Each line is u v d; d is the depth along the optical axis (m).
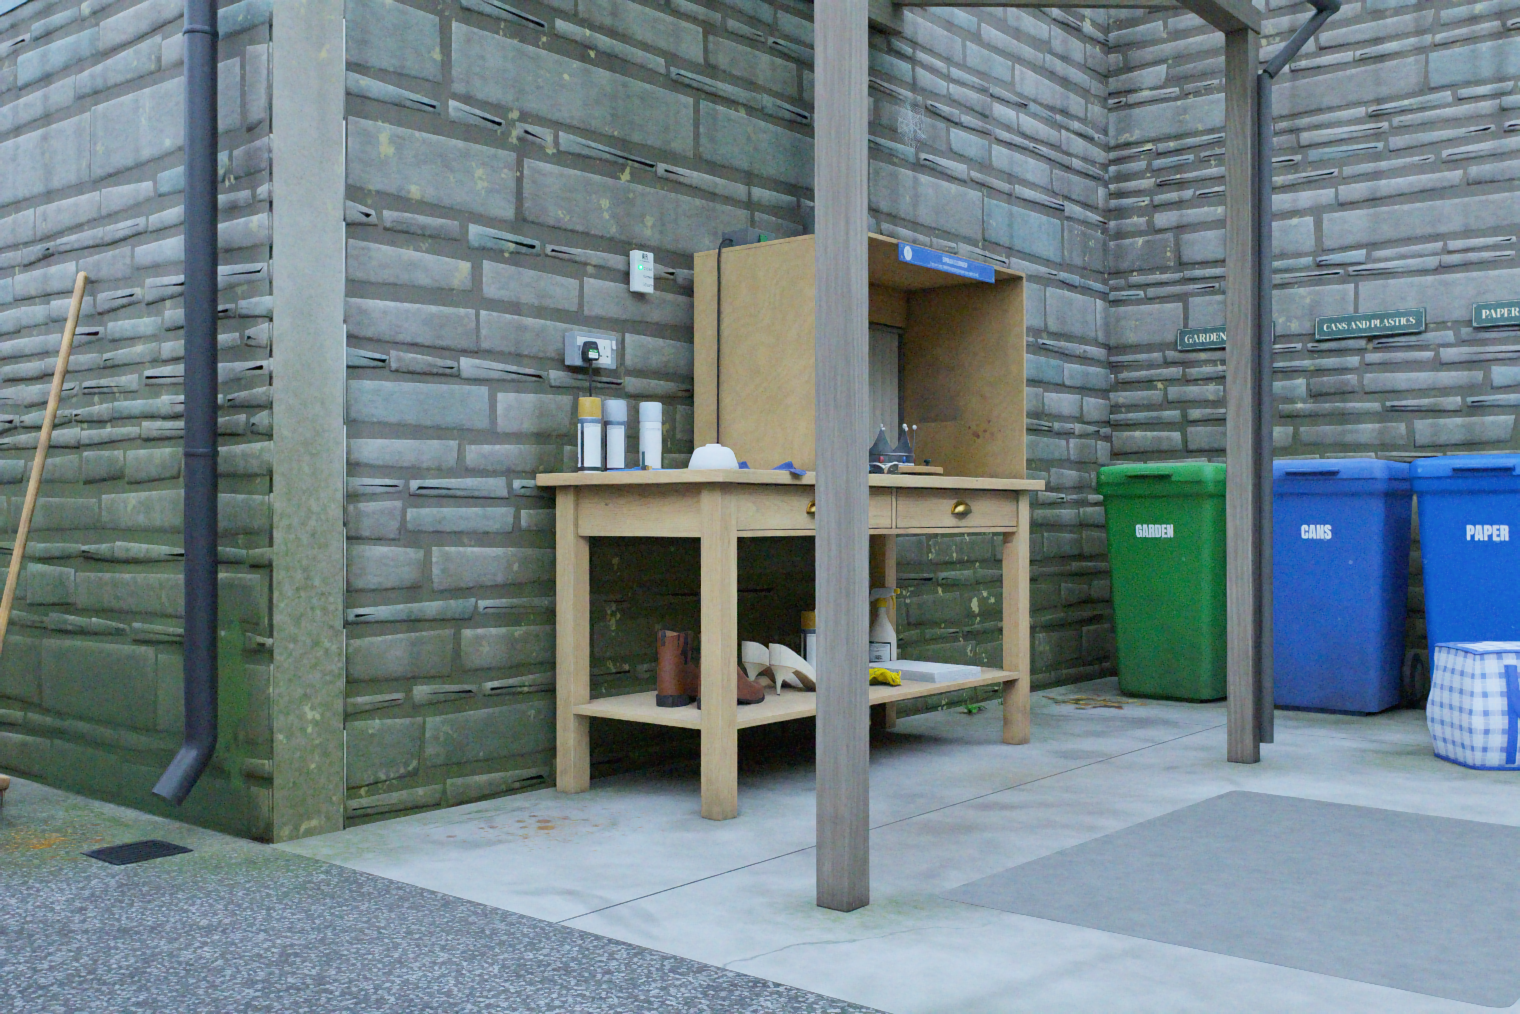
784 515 3.413
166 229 3.275
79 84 3.536
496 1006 2.004
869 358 4.466
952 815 3.275
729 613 3.242
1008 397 4.348
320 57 3.096
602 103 3.761
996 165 5.343
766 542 4.286
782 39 4.360
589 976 2.134
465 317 3.402
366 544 3.195
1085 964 2.186
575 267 3.691
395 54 3.254
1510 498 4.483
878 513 3.718
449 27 3.380
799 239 3.741
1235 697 3.963
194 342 3.005
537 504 3.587
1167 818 3.235
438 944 2.295
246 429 3.054
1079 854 2.893
